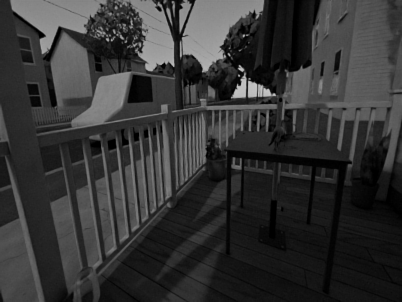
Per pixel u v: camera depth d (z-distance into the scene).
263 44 1.184
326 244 1.413
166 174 1.935
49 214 0.860
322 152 1.046
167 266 1.298
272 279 1.168
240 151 1.161
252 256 1.342
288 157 1.026
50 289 0.881
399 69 1.817
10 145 0.719
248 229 1.615
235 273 1.221
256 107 2.389
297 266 1.247
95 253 1.444
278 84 1.263
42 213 0.833
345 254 1.319
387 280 1.125
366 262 1.249
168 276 1.224
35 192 0.804
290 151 1.094
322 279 1.152
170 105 1.813
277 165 1.379
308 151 1.077
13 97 0.720
